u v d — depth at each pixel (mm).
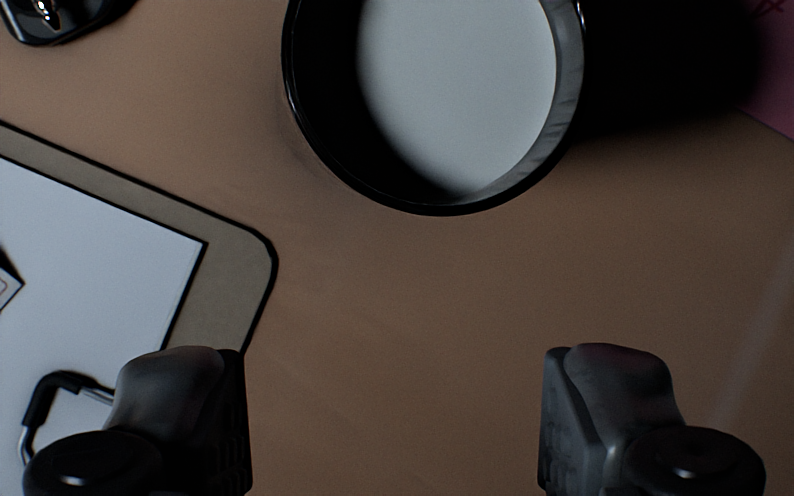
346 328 346
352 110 242
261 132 337
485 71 247
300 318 343
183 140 332
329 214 343
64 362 323
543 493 363
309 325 344
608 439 96
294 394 344
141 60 328
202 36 331
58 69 323
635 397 103
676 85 364
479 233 353
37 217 319
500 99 249
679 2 361
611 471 96
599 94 359
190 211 331
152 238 327
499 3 247
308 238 342
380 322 348
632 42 358
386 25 242
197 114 333
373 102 243
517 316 357
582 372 107
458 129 247
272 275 341
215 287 334
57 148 325
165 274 328
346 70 241
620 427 97
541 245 358
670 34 361
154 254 327
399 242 348
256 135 337
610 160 361
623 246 363
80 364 324
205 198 335
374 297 347
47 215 320
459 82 246
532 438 361
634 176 363
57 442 93
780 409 380
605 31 356
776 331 377
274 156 338
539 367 360
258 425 342
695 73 364
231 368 110
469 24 246
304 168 340
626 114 361
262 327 341
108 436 94
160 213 329
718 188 369
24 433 319
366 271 346
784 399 380
